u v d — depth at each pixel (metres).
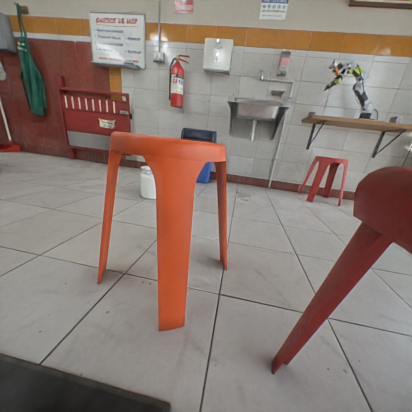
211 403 0.321
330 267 0.758
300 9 1.610
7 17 1.982
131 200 1.225
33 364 0.336
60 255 0.633
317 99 1.804
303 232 1.062
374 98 1.730
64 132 2.261
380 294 0.638
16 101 2.315
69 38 1.974
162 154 0.345
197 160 0.371
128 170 2.159
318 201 1.822
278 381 0.363
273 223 1.139
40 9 1.932
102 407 0.295
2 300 0.454
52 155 2.495
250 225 1.067
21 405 0.286
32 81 2.093
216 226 1.000
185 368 0.365
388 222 0.169
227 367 0.375
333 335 0.470
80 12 1.883
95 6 1.845
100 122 2.159
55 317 0.429
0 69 2.168
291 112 1.876
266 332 0.456
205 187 1.824
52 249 0.658
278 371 0.379
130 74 1.998
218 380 0.353
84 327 0.416
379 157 1.886
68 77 2.113
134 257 0.670
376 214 0.186
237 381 0.355
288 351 0.328
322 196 2.052
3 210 0.887
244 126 1.991
